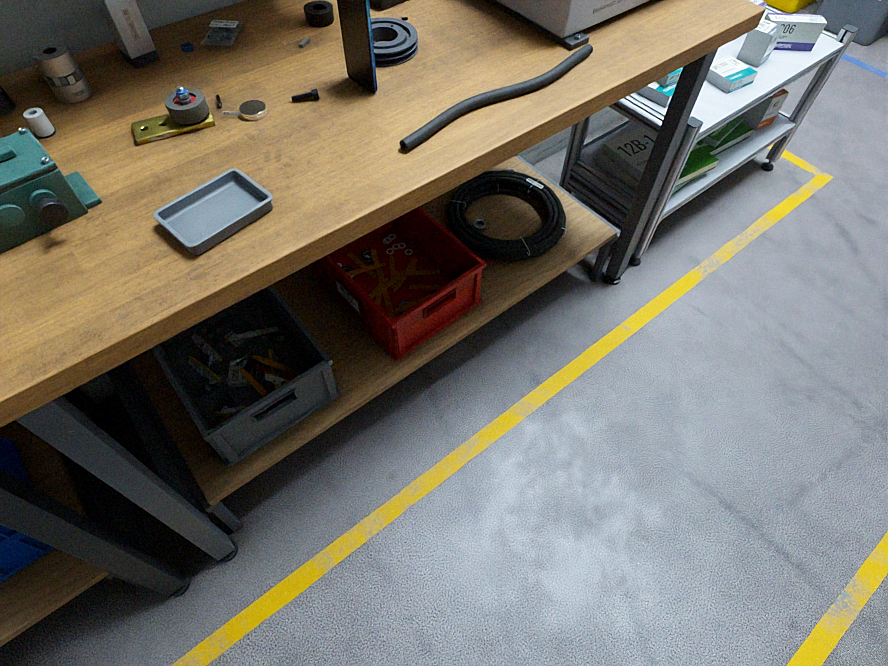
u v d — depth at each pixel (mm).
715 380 1668
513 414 1590
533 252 1594
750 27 1154
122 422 1555
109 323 656
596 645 1258
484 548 1376
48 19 948
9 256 715
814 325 1795
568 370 1679
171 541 1373
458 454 1517
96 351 635
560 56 1021
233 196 782
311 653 1240
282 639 1254
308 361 1385
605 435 1558
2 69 953
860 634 1281
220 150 846
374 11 1107
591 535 1399
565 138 2258
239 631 1261
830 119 2456
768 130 2034
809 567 1364
